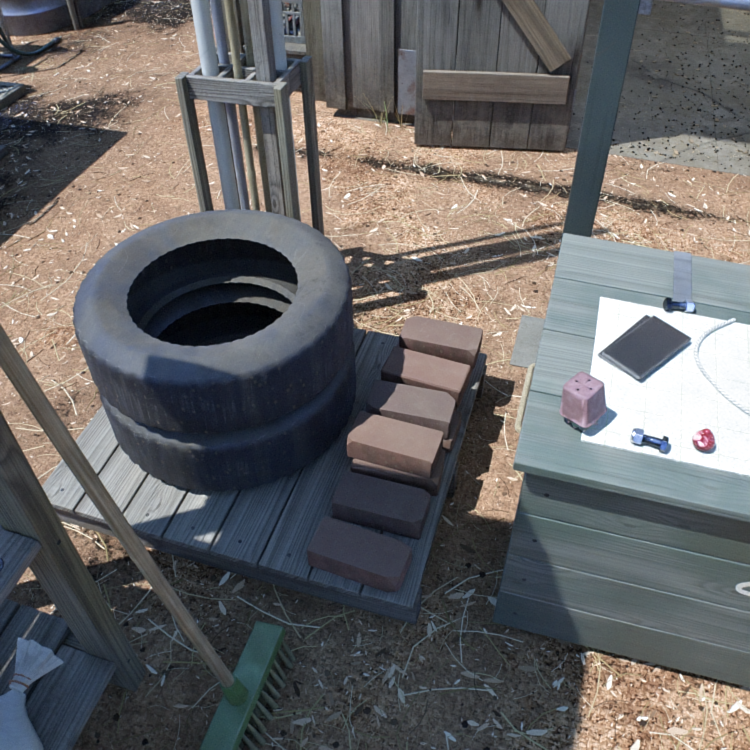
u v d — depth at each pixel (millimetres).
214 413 1430
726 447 1092
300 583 1548
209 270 1867
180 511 1599
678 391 1176
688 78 3412
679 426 1123
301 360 1441
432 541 1541
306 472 1671
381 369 1741
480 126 2862
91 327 1468
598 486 1066
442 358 1762
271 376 1416
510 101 2758
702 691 1402
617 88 1533
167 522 1580
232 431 1519
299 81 1834
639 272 1405
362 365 1913
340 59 2957
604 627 1369
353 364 1719
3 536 1042
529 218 2576
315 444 1631
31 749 1157
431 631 1509
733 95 3297
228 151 1922
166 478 1603
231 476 1569
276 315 1999
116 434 1665
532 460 1087
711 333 1273
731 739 1335
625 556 1201
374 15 2811
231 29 1680
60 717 1254
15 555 1019
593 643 1420
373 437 1592
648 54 3636
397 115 3095
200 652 1178
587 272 1406
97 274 1585
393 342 1973
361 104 3088
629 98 3267
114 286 1575
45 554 1070
